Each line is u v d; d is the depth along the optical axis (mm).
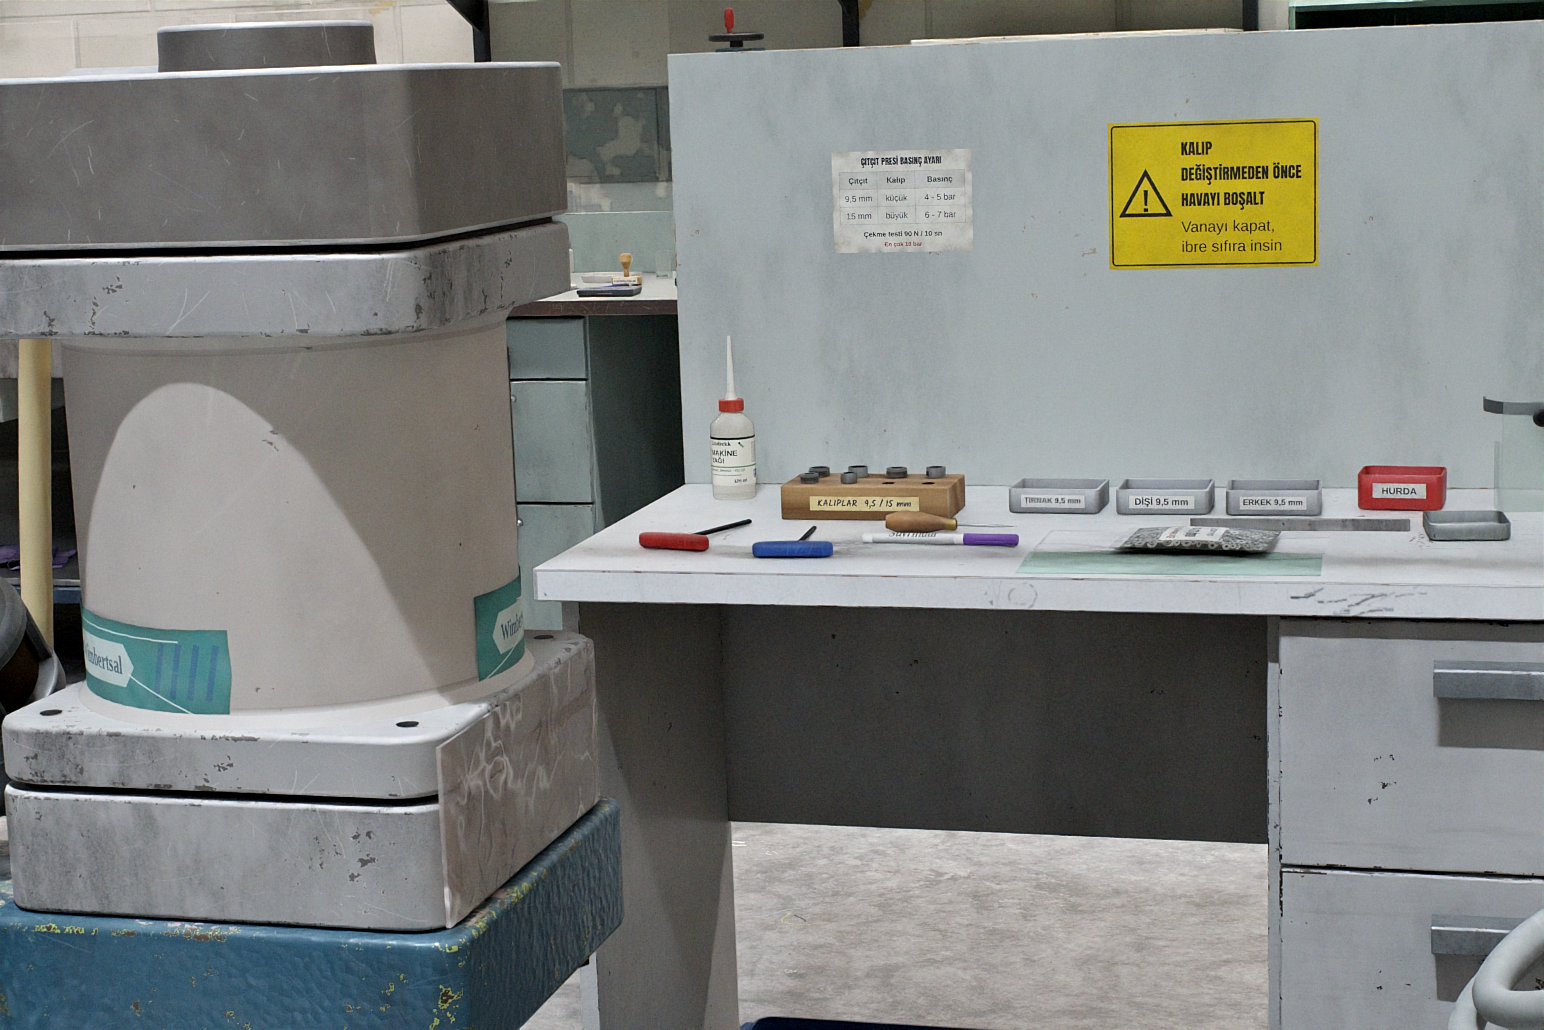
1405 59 2527
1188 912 3722
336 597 646
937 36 5413
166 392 637
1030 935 3648
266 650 645
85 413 657
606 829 743
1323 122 2558
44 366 797
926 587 2245
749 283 2739
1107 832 2746
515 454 5069
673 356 5543
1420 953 2203
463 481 665
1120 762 2729
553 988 701
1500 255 2536
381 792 636
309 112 610
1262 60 2563
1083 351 2659
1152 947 3580
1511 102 2509
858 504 2527
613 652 2466
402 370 646
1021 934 3653
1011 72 2629
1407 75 2529
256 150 615
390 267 614
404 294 617
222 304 624
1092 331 2653
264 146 614
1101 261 2638
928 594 2246
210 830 650
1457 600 2129
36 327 638
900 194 2680
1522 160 2515
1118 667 2711
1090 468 2678
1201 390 2635
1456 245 2545
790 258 2723
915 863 3997
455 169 638
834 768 2813
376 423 644
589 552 2412
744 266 2737
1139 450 2662
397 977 639
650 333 5386
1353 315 2582
